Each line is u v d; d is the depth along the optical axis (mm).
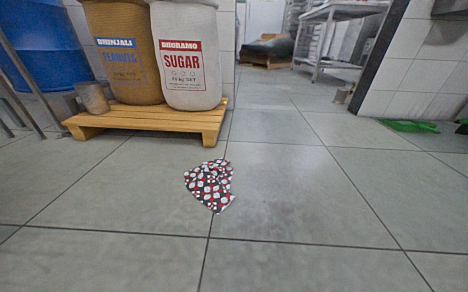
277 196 597
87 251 424
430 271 412
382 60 1084
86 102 840
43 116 1099
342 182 669
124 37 813
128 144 850
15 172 653
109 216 508
